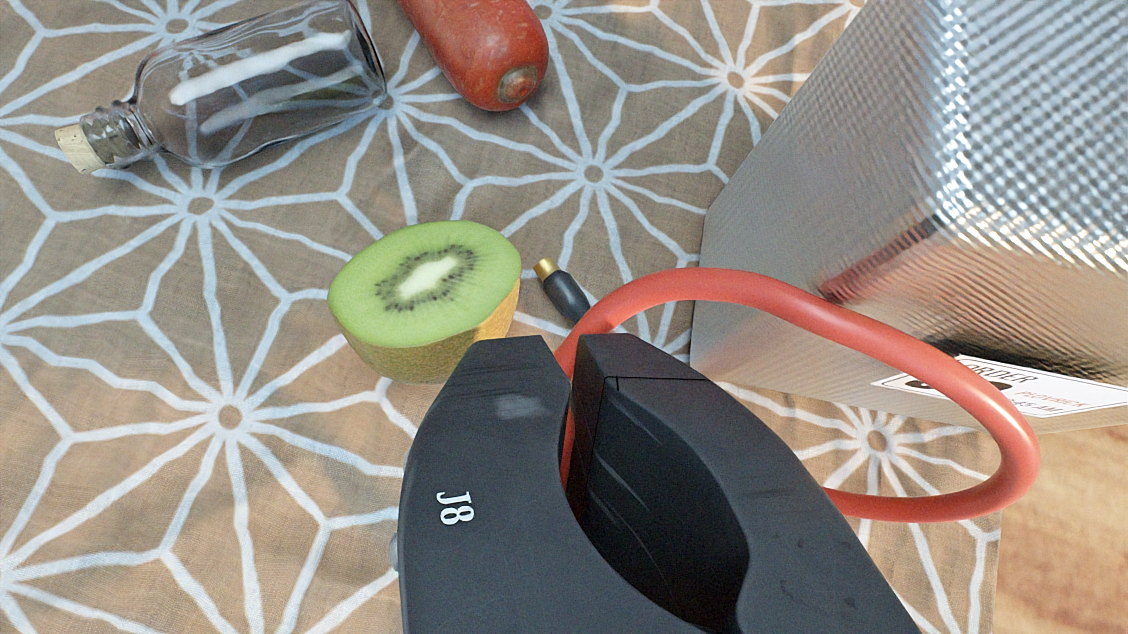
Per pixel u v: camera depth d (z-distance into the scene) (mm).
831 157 137
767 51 273
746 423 114
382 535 202
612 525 138
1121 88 108
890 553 218
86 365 206
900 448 229
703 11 275
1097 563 226
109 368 207
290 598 194
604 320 152
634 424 121
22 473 195
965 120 103
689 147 255
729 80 266
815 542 92
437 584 81
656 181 249
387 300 184
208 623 187
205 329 214
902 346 129
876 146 120
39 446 198
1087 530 229
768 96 266
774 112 264
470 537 87
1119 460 238
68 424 201
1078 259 102
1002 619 217
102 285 214
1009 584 220
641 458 122
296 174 233
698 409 117
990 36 108
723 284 140
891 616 83
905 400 199
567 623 78
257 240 224
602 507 140
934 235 102
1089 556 226
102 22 242
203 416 206
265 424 207
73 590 186
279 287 221
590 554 87
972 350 146
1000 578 221
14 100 229
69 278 214
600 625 78
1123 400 150
